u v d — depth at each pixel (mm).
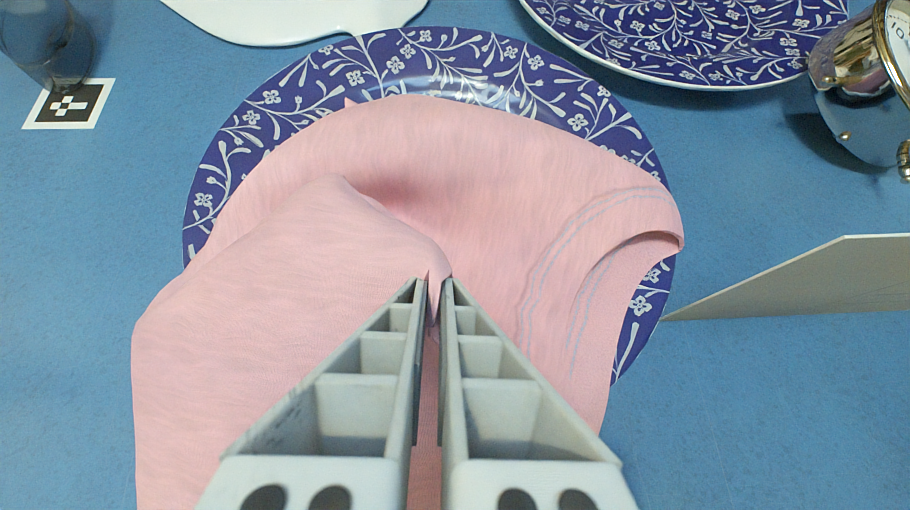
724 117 266
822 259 124
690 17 297
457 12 303
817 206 238
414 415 72
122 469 170
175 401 130
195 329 129
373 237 117
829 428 185
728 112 268
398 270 111
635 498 171
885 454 181
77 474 169
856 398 191
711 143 256
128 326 196
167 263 210
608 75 279
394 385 59
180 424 130
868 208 238
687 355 198
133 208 224
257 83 267
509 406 61
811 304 185
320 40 286
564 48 290
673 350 199
